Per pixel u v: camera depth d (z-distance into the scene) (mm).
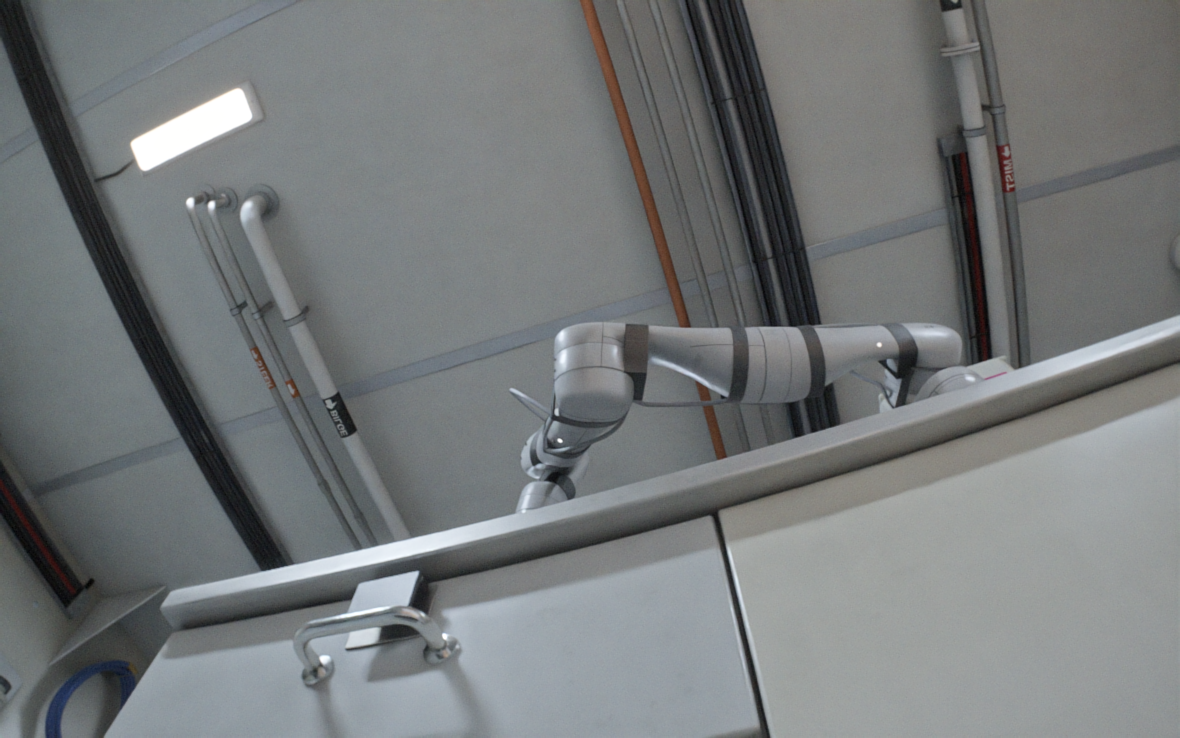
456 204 1710
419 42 1559
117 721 507
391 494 2031
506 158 1668
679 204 1642
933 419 536
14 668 1770
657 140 1591
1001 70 1568
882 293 1797
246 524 2063
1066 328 1832
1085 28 1515
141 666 2302
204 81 1576
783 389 822
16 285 1772
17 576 1899
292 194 1693
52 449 1989
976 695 331
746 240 1732
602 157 1668
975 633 367
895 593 418
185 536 2108
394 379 1885
